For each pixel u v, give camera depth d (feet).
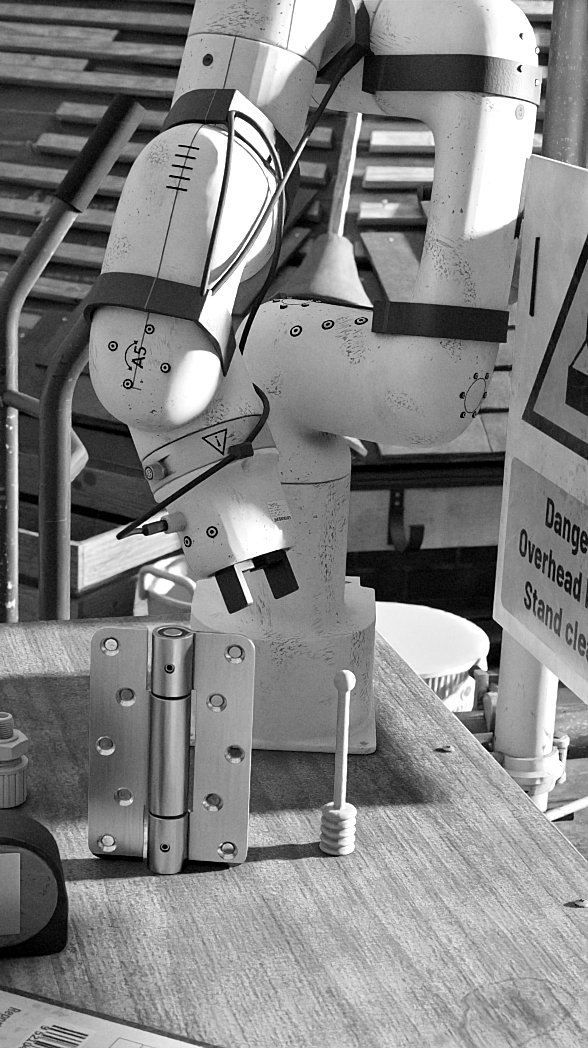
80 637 4.609
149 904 3.337
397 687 4.382
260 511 3.539
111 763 3.433
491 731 5.224
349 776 3.895
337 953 3.201
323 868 3.497
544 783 5.081
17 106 14.808
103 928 3.248
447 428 3.727
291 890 3.410
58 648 4.530
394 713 4.230
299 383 3.811
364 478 11.769
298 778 3.874
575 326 4.042
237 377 3.557
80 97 14.583
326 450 3.941
